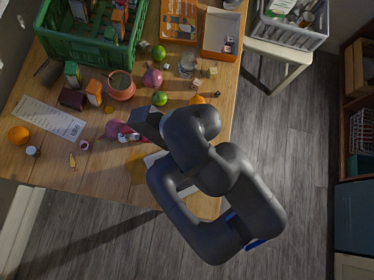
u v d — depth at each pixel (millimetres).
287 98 1988
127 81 921
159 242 1559
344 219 1617
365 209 1485
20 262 1420
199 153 464
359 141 1812
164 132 492
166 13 1103
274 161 1825
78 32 1026
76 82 914
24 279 1401
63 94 906
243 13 1201
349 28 1931
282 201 1754
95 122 949
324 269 1671
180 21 1103
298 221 1732
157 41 1086
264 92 1971
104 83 996
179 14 1113
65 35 840
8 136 846
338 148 1937
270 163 1816
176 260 1547
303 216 1747
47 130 913
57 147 903
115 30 919
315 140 1925
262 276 1599
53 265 1440
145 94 1011
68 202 1541
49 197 1532
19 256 1388
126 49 861
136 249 1529
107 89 939
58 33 838
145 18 1108
